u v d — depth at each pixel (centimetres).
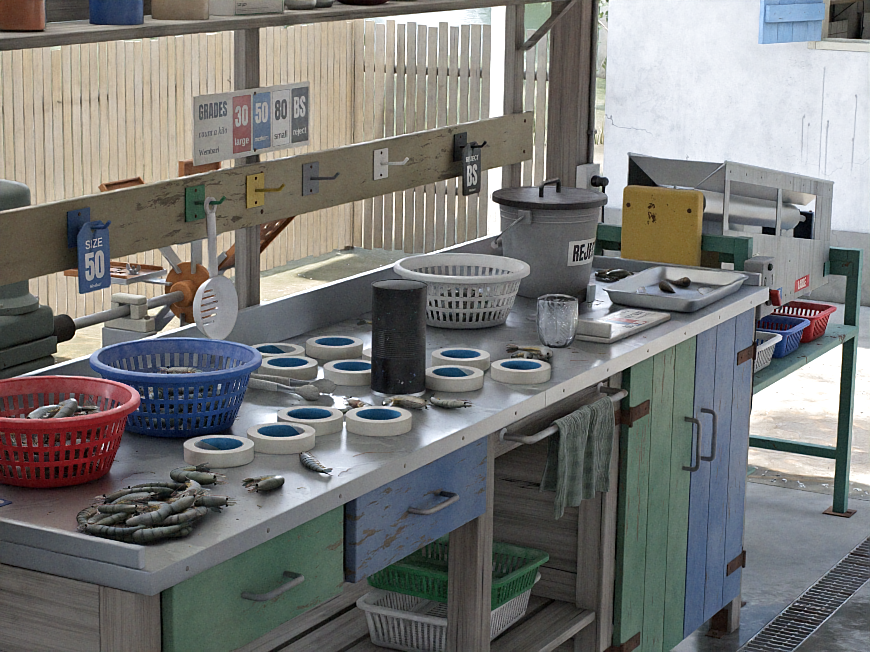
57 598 279.9
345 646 397.0
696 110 909.6
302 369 377.3
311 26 936.9
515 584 405.5
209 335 379.2
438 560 416.5
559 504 375.8
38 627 282.6
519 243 455.4
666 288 466.1
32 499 302.3
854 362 578.5
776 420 691.4
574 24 527.9
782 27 854.9
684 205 490.5
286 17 370.6
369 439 338.5
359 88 972.1
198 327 376.9
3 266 332.7
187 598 281.2
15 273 335.6
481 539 364.4
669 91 914.3
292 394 367.6
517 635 404.0
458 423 349.6
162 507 287.4
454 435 343.8
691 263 492.4
